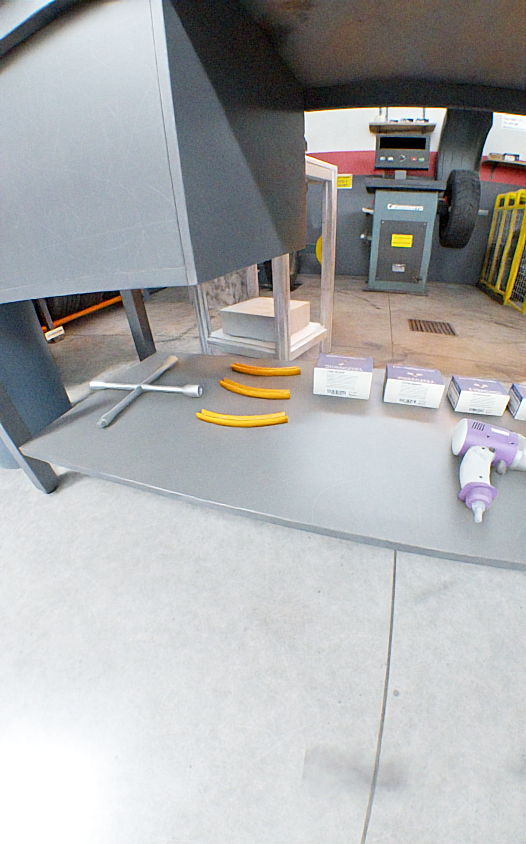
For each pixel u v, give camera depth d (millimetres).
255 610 491
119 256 302
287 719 357
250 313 1091
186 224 263
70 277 337
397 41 300
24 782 266
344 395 720
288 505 464
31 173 263
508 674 365
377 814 255
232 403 722
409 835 231
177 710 367
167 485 510
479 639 416
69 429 667
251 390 752
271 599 506
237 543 602
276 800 277
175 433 633
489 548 376
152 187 248
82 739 324
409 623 454
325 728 345
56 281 347
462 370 1206
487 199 2398
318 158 2654
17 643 426
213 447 589
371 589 509
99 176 252
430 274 3016
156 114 206
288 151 474
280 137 427
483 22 221
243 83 286
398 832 235
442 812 245
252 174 363
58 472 795
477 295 2507
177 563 568
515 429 589
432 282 2993
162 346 1585
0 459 781
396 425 621
